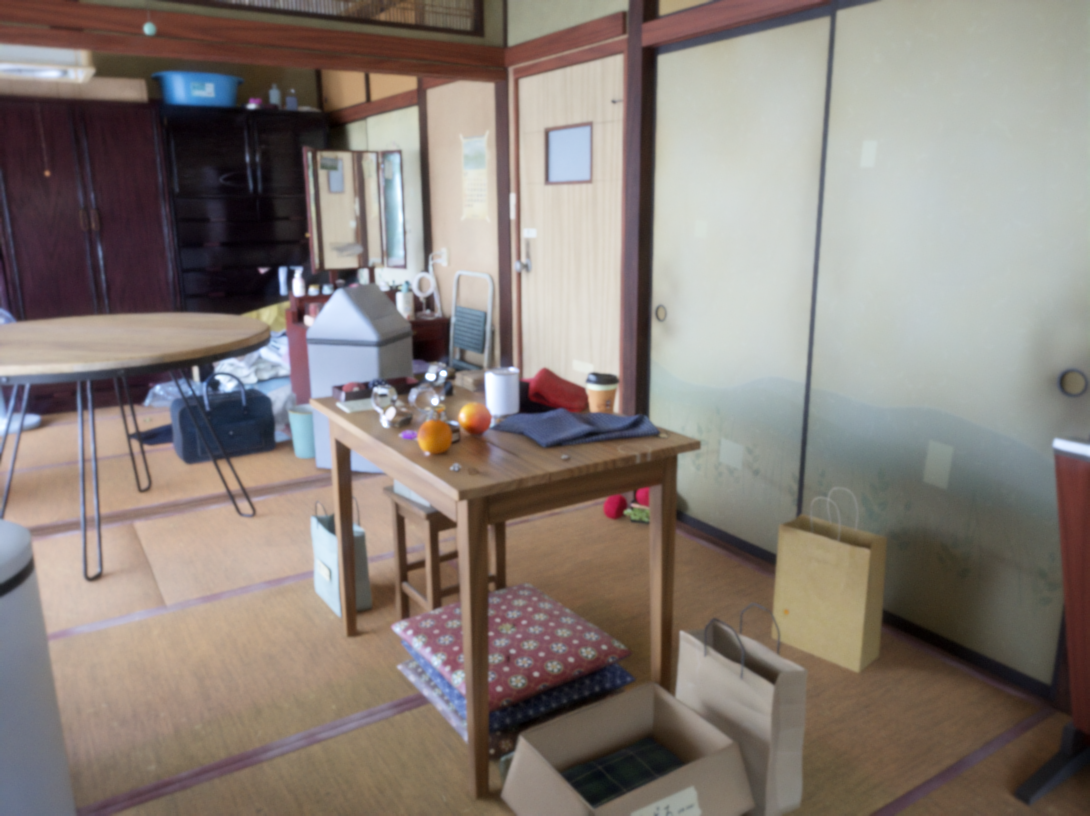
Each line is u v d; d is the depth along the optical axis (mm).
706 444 3056
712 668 1710
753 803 1526
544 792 1477
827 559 2199
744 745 1656
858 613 2162
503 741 1854
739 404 2886
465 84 4138
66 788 1424
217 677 2189
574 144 3459
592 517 3285
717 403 2978
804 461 2626
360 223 4581
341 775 1811
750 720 1637
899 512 2358
